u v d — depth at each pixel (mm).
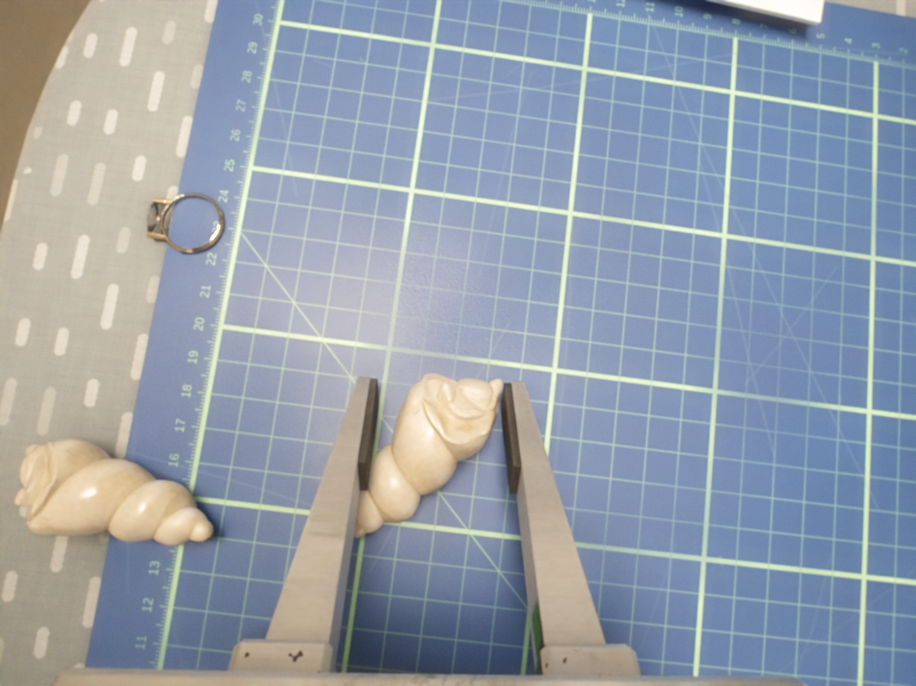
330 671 112
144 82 200
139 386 185
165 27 203
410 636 180
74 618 177
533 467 154
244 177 195
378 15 206
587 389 193
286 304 191
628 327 197
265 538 181
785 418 196
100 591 176
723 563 188
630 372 195
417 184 199
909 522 194
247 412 185
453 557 183
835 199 208
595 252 199
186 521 164
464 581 183
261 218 194
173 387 185
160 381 185
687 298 199
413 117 202
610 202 202
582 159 204
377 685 86
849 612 189
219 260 191
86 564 179
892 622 189
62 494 158
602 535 187
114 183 195
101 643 174
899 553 192
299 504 183
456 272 196
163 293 189
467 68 206
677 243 202
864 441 196
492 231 198
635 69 209
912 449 197
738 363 197
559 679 89
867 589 190
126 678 85
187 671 87
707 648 184
